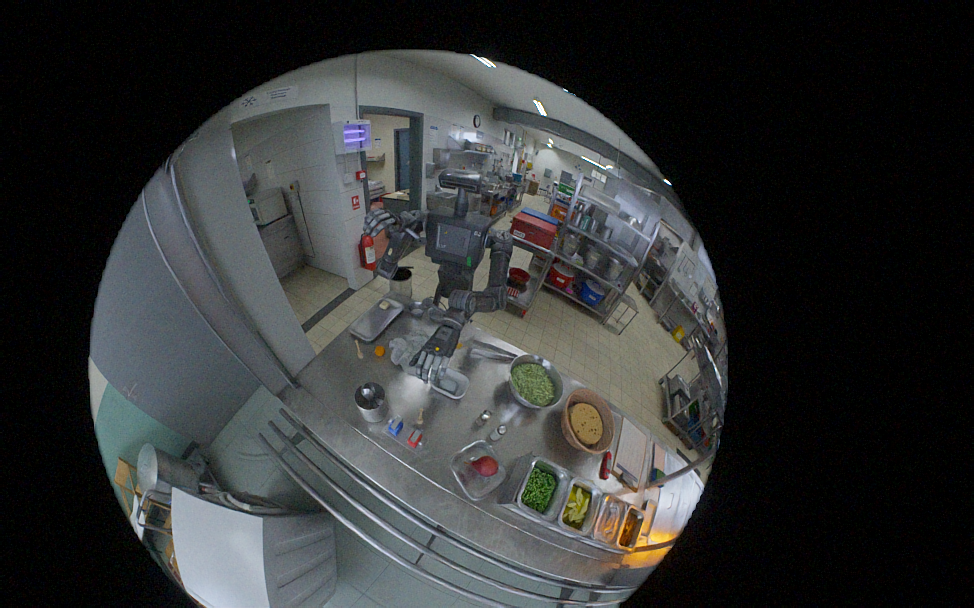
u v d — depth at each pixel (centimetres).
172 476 78.7
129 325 55.8
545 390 74.7
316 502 131.2
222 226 34.7
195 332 106.9
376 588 97.7
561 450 67.1
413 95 119.9
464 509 58.5
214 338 123.2
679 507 33.8
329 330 222.5
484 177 361.9
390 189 496.8
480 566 105.5
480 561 107.7
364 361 89.9
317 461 148.5
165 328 83.8
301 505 128.9
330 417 76.0
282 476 139.9
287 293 264.2
